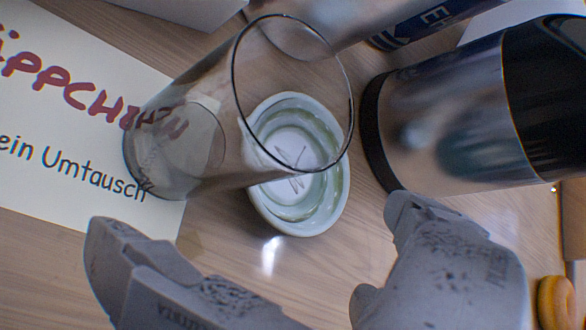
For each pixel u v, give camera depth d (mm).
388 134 331
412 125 314
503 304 84
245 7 275
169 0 222
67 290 183
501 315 81
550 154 257
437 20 346
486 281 90
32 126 185
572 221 707
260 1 265
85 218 194
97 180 201
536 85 247
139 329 97
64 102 196
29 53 189
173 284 99
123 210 207
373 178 353
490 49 279
